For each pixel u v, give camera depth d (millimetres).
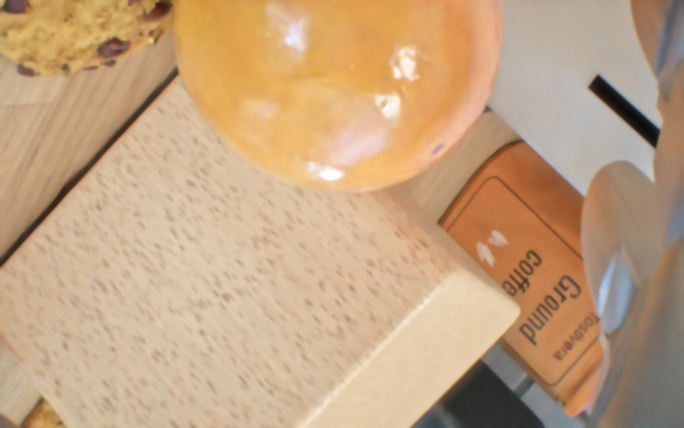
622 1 427
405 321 330
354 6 255
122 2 298
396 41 258
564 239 643
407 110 265
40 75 309
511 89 460
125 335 353
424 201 641
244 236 347
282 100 263
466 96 274
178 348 347
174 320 349
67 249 364
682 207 161
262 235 346
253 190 349
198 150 356
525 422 748
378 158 272
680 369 120
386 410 396
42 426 471
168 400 345
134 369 350
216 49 267
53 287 363
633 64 429
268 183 348
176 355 347
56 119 339
